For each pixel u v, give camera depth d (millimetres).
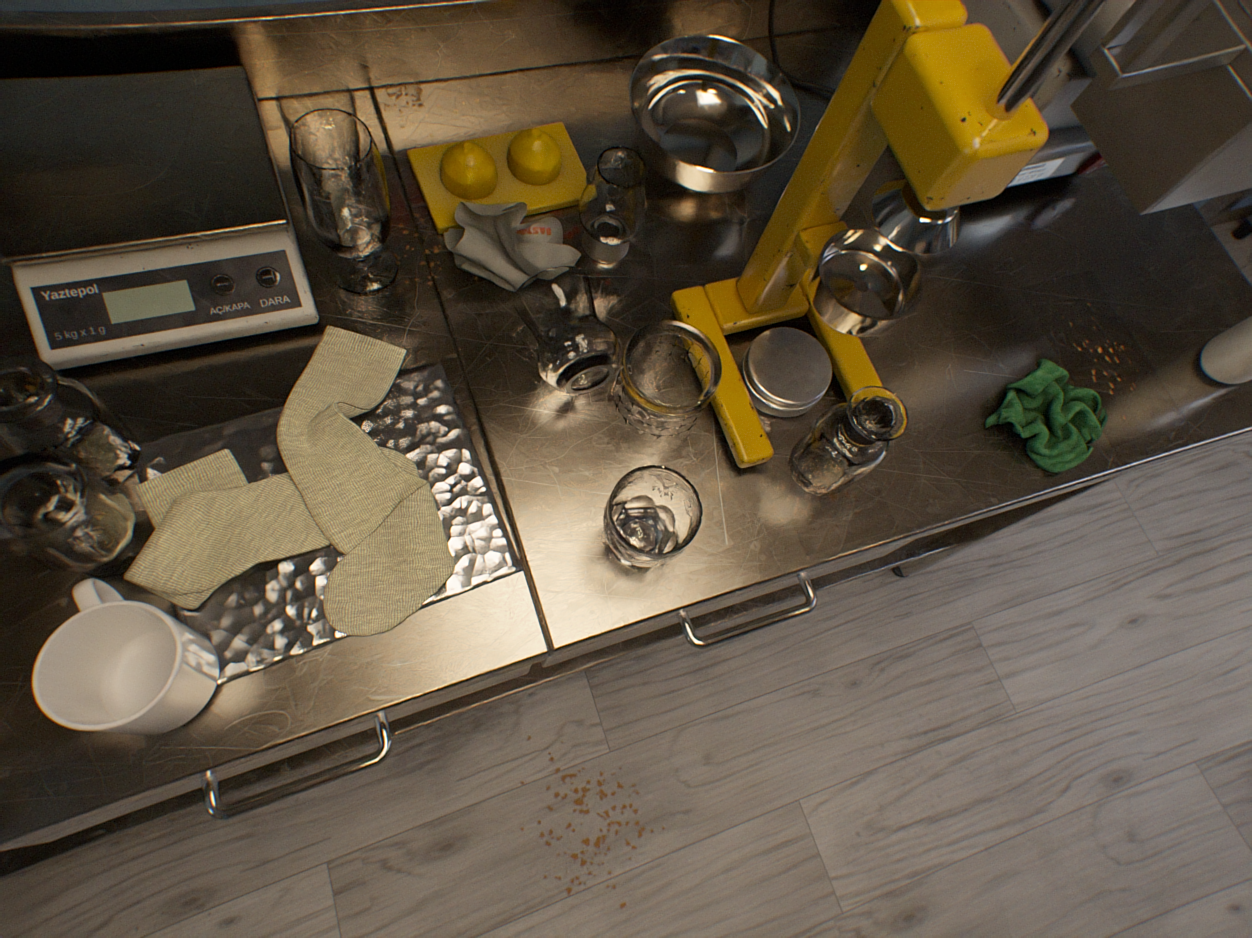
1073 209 961
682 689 1542
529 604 686
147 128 723
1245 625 1791
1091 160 918
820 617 1641
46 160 695
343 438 699
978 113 474
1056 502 1235
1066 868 1539
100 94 727
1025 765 1598
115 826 1121
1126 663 1713
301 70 818
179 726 613
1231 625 1785
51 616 628
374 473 700
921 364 846
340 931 1319
